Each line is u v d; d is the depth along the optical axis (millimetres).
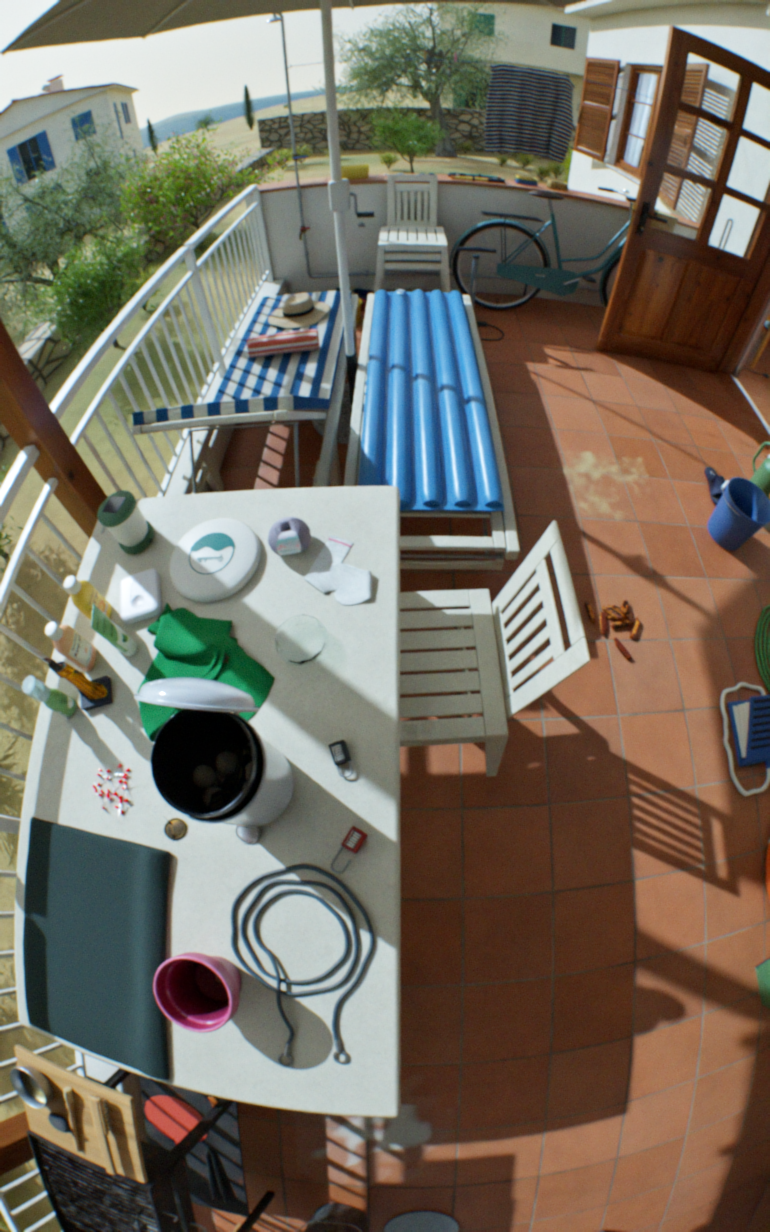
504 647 1221
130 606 973
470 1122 911
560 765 1520
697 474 2186
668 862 1331
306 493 1147
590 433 2298
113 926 664
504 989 1164
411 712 1173
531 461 2184
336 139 1114
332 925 702
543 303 3032
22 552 973
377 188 2357
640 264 2114
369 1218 659
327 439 1805
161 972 549
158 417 1268
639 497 2090
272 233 2620
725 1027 980
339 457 2193
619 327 2542
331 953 677
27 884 677
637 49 1885
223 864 748
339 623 979
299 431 2291
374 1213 675
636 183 3004
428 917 1291
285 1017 603
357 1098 532
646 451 2250
